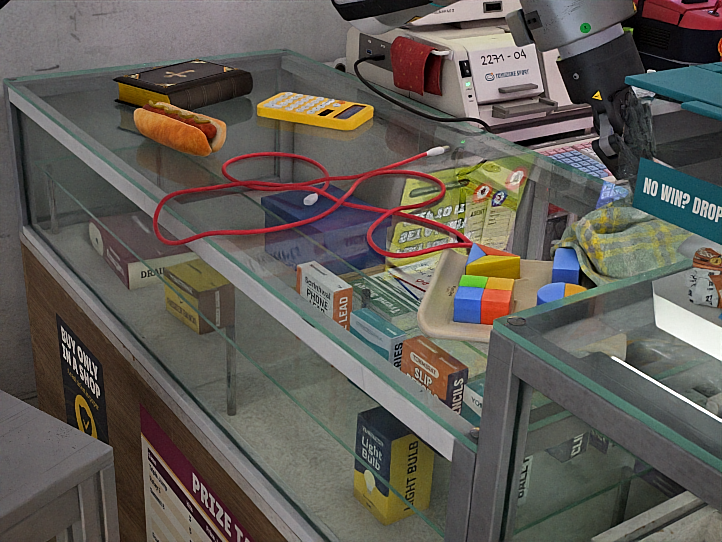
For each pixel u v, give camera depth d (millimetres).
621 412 625
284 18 1926
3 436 867
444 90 1583
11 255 1790
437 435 800
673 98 619
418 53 1562
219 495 1223
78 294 1540
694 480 586
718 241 615
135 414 1429
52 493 813
